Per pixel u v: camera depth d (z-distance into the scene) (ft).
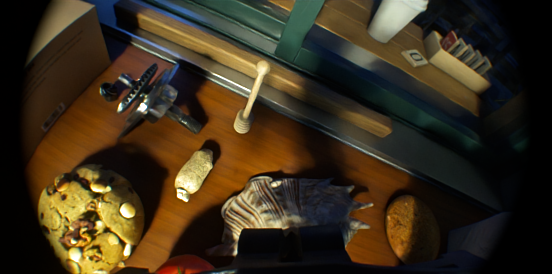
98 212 0.504
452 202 1.068
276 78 0.982
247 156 0.852
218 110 0.922
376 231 0.850
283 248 0.358
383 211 0.910
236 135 0.886
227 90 0.994
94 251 0.451
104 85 0.753
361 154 1.041
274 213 0.664
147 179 0.695
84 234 0.454
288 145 0.939
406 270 0.189
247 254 0.317
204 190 0.736
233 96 0.986
